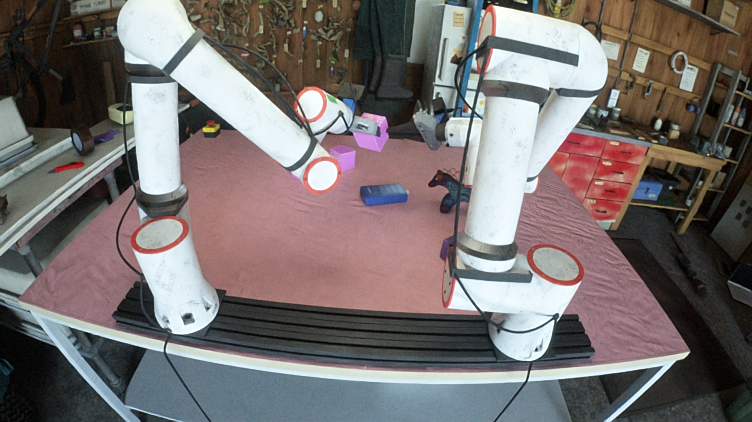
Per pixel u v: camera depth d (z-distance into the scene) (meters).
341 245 0.992
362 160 1.496
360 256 0.957
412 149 1.648
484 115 0.533
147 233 0.563
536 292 0.560
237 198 1.162
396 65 2.165
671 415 1.286
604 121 2.612
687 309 1.947
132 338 0.655
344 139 1.694
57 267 0.766
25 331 0.999
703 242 2.753
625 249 2.567
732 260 2.498
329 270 0.899
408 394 1.261
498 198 0.530
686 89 2.570
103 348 1.441
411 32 2.408
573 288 0.544
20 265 0.859
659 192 2.737
